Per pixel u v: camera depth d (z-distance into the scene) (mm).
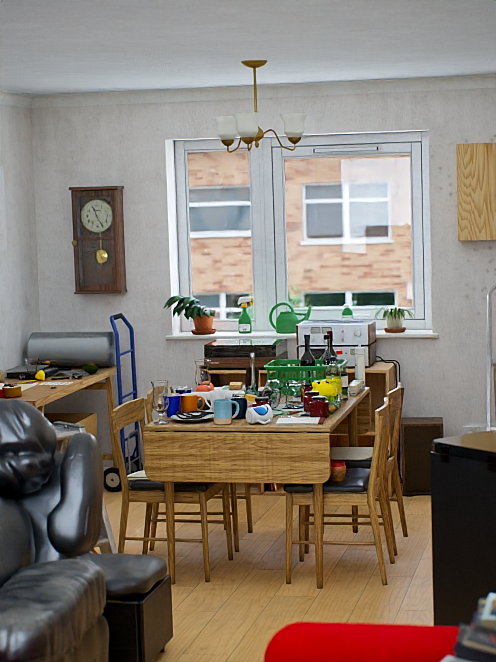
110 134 9263
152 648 5692
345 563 7220
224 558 7387
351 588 6779
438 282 8924
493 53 7171
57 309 9459
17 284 9120
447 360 8962
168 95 9142
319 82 8877
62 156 9345
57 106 9311
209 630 6213
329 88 8926
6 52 6305
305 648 3973
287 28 5661
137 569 5746
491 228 8725
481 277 8867
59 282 9437
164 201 9234
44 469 4932
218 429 6735
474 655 3475
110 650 5619
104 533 6654
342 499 6806
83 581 4569
